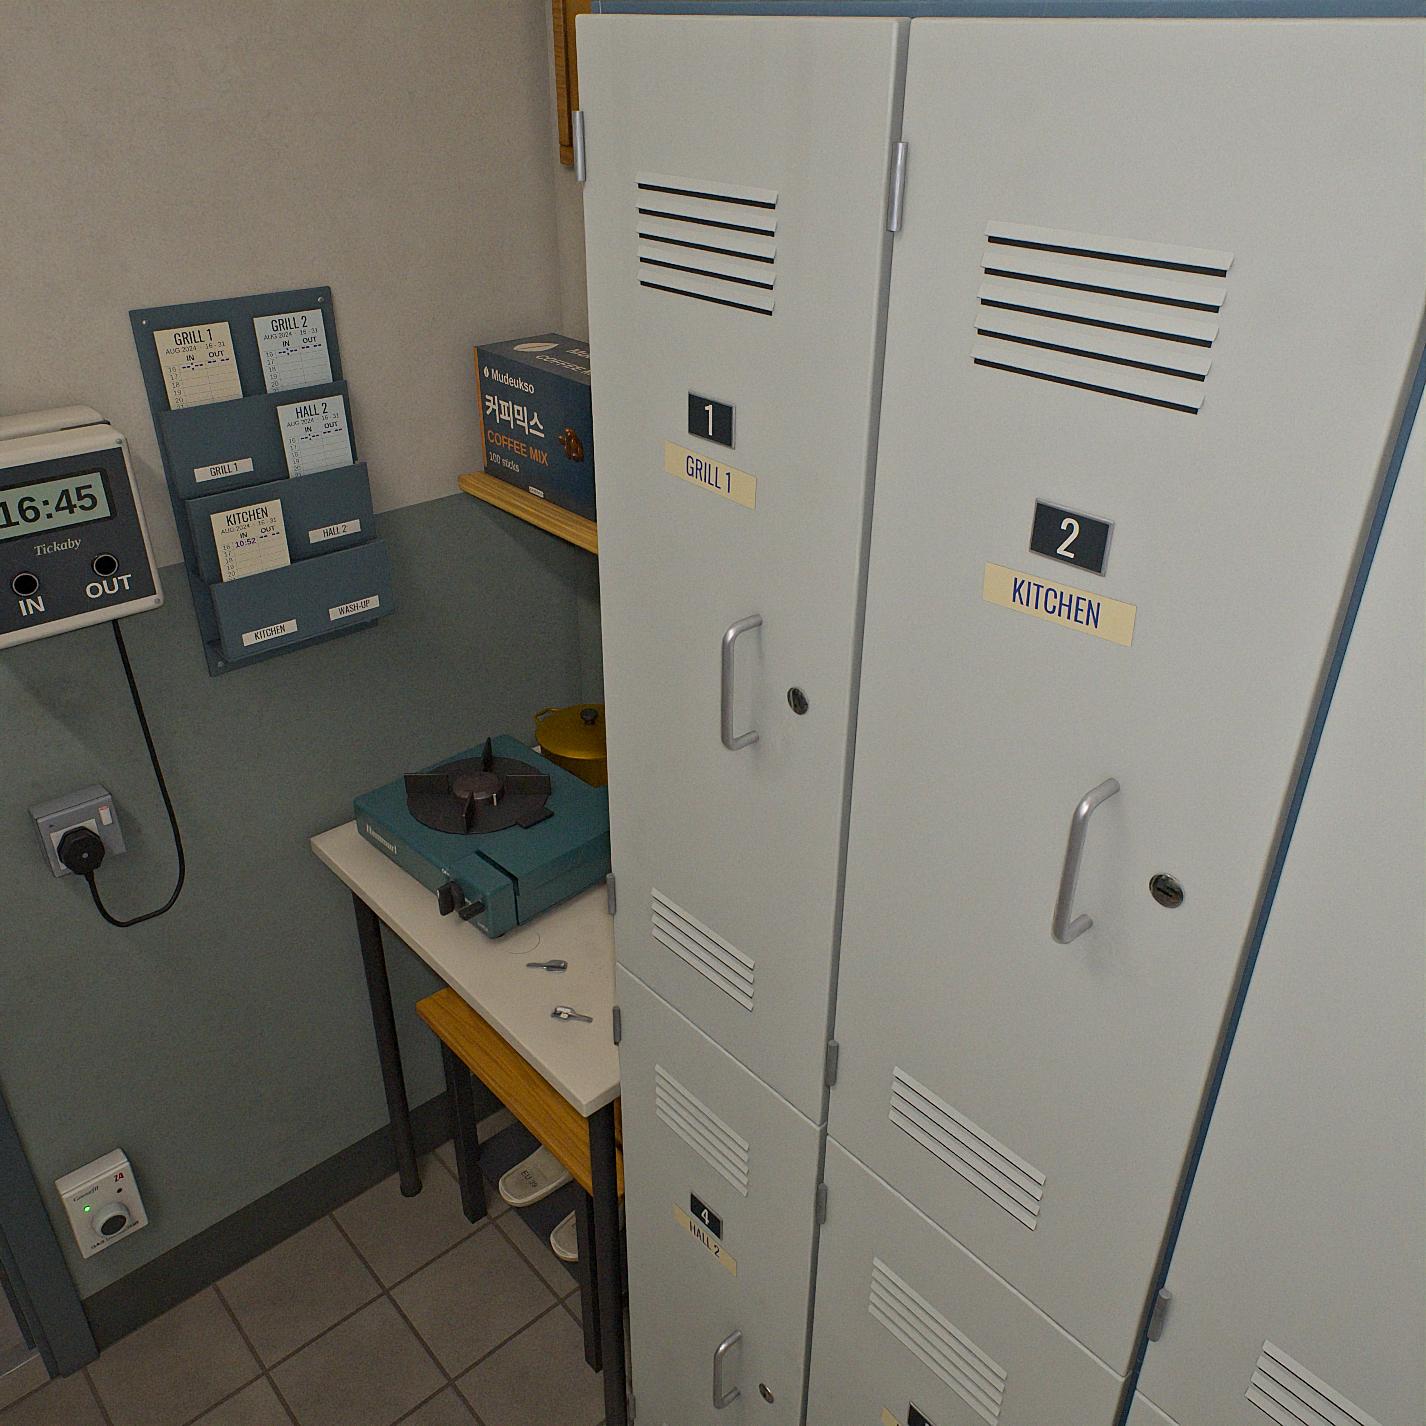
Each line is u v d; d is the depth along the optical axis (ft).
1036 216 2.092
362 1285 6.573
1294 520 1.929
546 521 5.230
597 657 6.527
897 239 2.322
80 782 5.078
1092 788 2.395
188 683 5.226
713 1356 4.583
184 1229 6.323
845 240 2.416
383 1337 6.319
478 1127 7.498
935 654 2.591
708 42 2.518
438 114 5.032
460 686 6.192
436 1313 6.435
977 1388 3.357
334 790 5.921
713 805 3.403
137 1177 6.008
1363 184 1.710
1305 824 2.083
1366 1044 2.134
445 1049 6.295
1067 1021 2.651
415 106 4.958
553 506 5.335
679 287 2.809
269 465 5.024
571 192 5.431
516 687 6.439
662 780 3.559
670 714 3.417
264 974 6.054
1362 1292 2.310
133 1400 6.040
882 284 2.401
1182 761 2.223
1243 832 2.177
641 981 4.073
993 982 2.785
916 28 2.150
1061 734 2.409
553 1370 6.170
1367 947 2.073
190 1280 6.478
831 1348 3.893
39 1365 6.195
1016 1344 3.161
